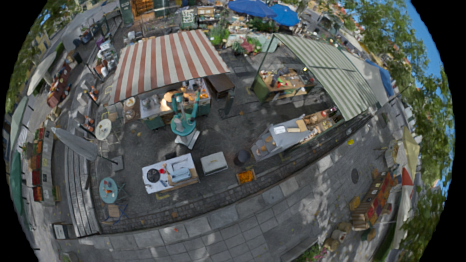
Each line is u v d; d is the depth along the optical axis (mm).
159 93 3061
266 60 5664
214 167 3170
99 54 3185
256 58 5591
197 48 2201
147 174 2495
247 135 4076
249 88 4784
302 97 5137
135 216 2728
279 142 2604
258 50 5553
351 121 5368
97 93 3750
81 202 2264
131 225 2601
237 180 3550
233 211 2788
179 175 2143
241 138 4011
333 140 4628
